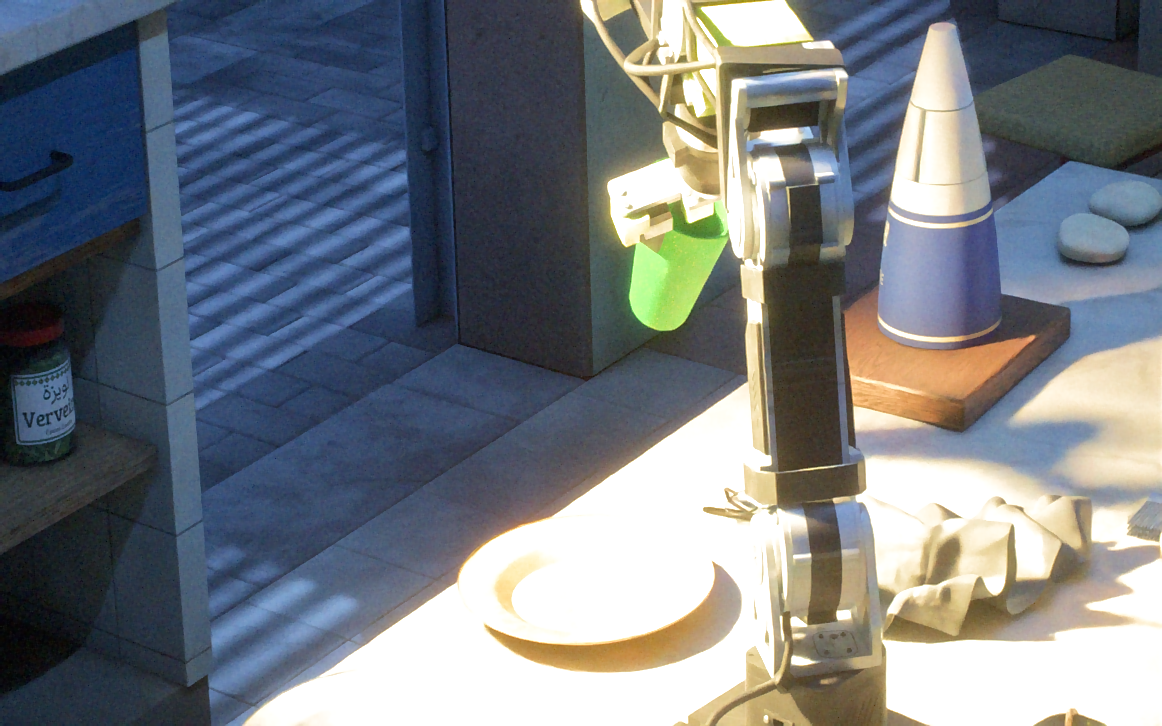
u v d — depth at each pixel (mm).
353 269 5452
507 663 2275
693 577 2344
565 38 4824
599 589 2360
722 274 5356
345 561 4455
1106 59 6288
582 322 4966
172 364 3751
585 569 2390
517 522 4547
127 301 3747
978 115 4888
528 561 2392
